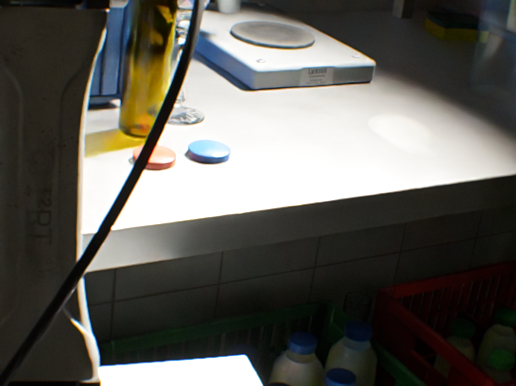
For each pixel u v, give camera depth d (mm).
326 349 1727
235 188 974
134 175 507
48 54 516
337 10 1645
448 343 1635
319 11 1628
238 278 1832
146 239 891
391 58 1438
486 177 1086
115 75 1103
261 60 1239
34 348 529
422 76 1381
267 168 1027
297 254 1881
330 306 1702
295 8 1602
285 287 1901
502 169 1111
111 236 871
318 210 980
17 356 509
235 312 1863
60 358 533
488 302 1941
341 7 1647
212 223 921
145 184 956
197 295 1800
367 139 1137
